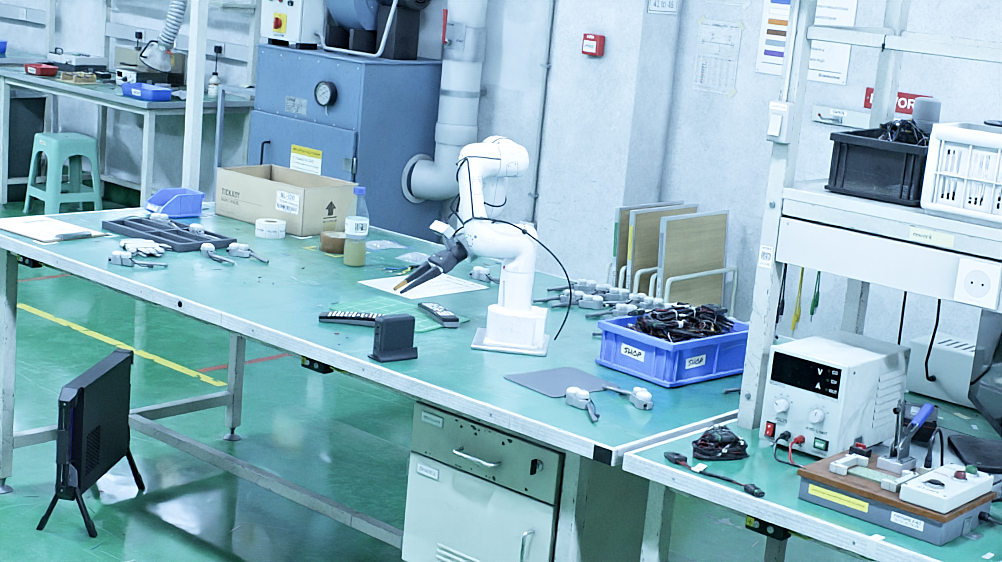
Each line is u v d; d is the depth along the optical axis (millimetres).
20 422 5192
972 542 2642
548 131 6671
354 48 7087
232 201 4876
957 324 5806
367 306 3892
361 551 4383
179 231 4517
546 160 6693
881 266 2942
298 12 7106
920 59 5806
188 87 4914
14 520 4366
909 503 2638
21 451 4919
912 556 2563
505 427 3135
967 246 2828
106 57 8735
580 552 3152
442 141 7089
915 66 5822
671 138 6580
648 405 3229
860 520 2697
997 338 3166
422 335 3672
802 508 2730
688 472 2865
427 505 3384
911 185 2961
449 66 7027
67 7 9404
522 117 7113
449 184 7127
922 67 5803
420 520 3402
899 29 3307
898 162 2972
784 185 3067
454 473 3321
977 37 5652
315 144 7073
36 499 4535
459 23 6946
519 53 7089
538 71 7025
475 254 3575
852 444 3024
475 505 3288
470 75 7028
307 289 4028
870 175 3009
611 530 3325
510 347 3601
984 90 5653
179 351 6222
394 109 7046
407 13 7091
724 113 6395
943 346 3525
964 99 5707
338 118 6990
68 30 9419
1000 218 2787
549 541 3162
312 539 4435
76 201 8574
